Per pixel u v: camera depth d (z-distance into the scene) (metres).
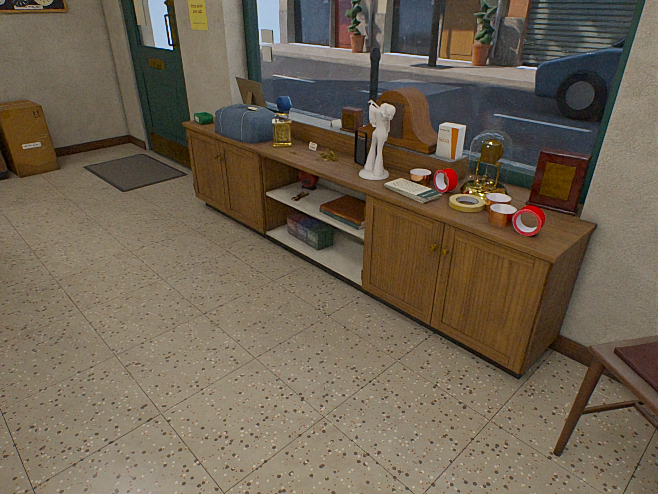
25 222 2.905
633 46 1.339
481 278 1.616
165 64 3.492
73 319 2.033
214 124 2.793
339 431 1.511
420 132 1.943
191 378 1.720
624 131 1.427
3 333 1.949
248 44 2.862
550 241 1.462
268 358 1.815
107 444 1.467
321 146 2.374
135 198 3.249
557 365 1.781
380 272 1.993
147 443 1.470
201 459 1.419
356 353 1.840
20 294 2.204
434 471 1.384
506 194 1.775
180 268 2.415
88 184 3.491
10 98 3.697
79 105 4.060
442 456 1.429
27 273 2.371
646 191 1.439
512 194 1.808
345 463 1.407
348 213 2.153
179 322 2.015
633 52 1.343
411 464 1.404
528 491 1.328
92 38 3.945
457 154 1.869
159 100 3.782
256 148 2.353
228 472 1.381
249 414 1.572
